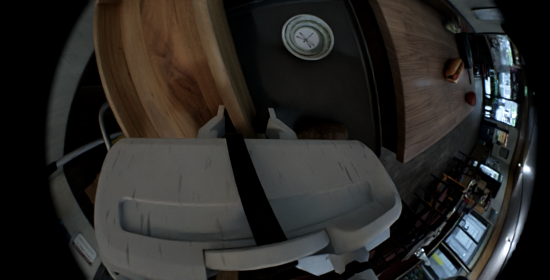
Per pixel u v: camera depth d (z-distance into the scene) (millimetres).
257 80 235
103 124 117
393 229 1962
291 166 75
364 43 218
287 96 251
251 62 223
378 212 61
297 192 65
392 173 1429
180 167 52
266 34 210
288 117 263
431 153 1504
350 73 253
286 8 195
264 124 115
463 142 1800
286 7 195
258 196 50
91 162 300
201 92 116
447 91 236
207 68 105
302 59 234
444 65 209
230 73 83
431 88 223
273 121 110
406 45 185
